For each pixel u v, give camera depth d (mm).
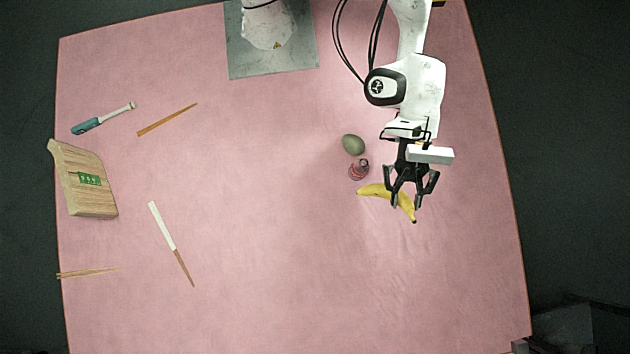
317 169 1016
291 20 1049
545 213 1710
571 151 1749
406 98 694
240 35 1055
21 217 1734
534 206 1715
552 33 1836
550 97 1787
